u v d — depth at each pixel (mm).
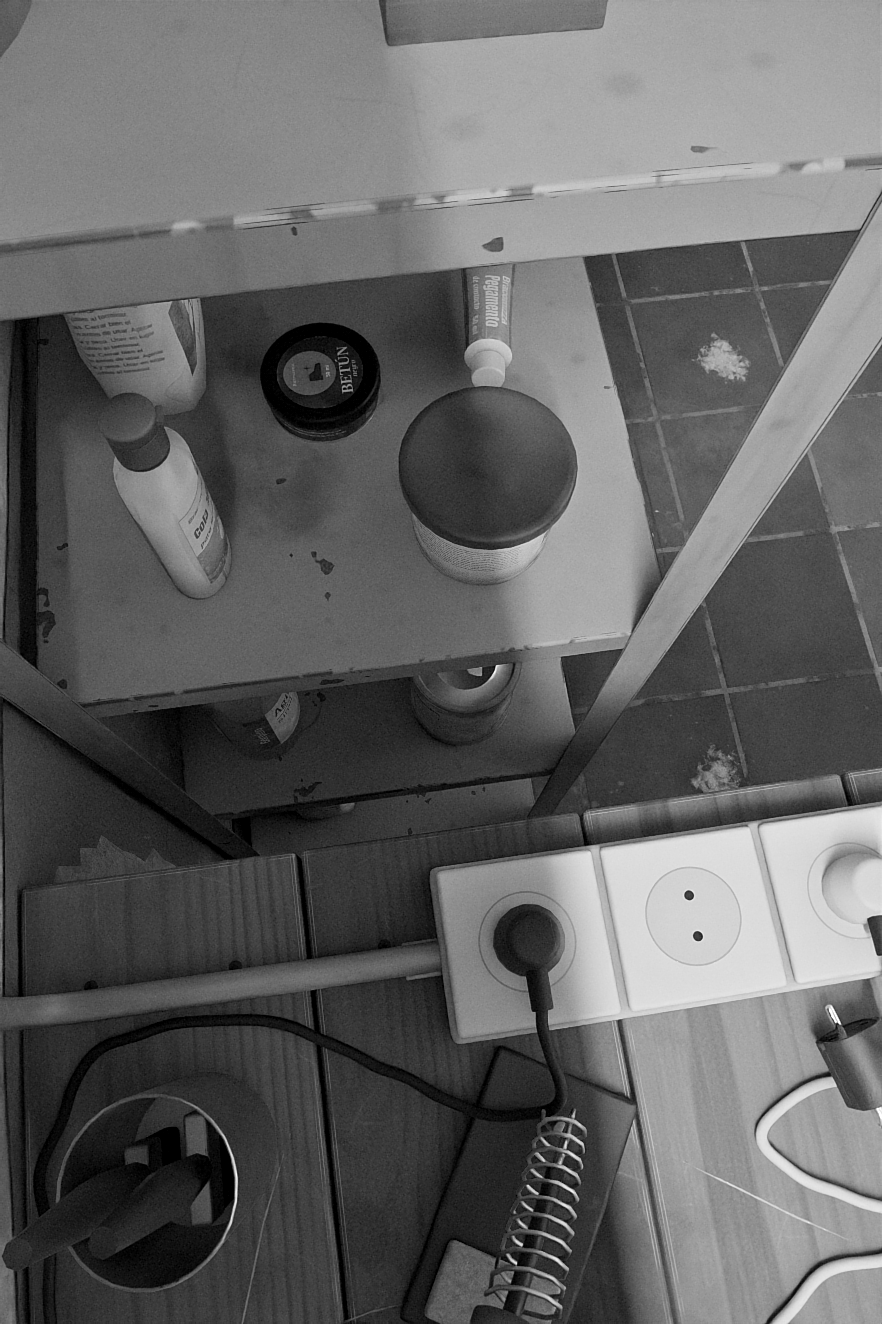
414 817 1312
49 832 605
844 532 1575
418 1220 482
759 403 1656
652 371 1674
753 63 260
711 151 248
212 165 245
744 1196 488
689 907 494
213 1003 498
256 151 246
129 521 611
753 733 1460
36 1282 471
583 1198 479
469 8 252
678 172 246
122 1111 438
